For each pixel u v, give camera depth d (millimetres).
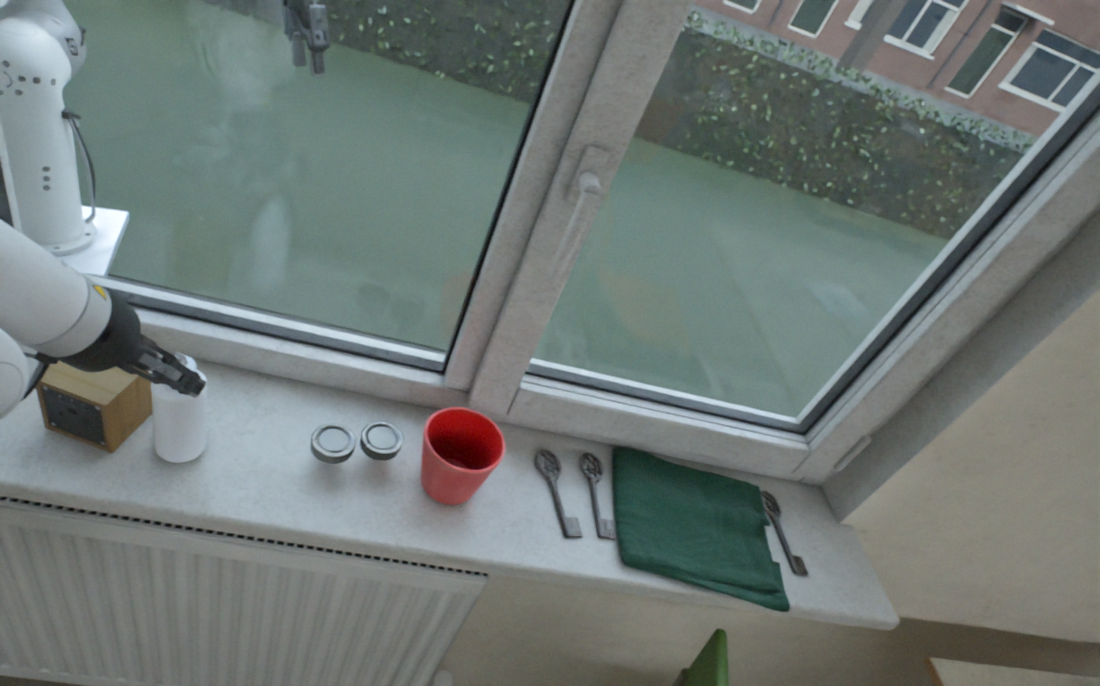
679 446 990
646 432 967
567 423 950
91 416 702
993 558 1135
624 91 634
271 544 889
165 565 914
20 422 727
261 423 836
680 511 932
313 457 822
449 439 864
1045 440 922
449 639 1073
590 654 1349
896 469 962
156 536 858
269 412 854
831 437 985
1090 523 1070
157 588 949
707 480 1005
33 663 1113
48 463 701
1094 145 687
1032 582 1197
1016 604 1253
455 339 905
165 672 1143
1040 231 750
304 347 899
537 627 1262
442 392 933
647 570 845
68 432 730
